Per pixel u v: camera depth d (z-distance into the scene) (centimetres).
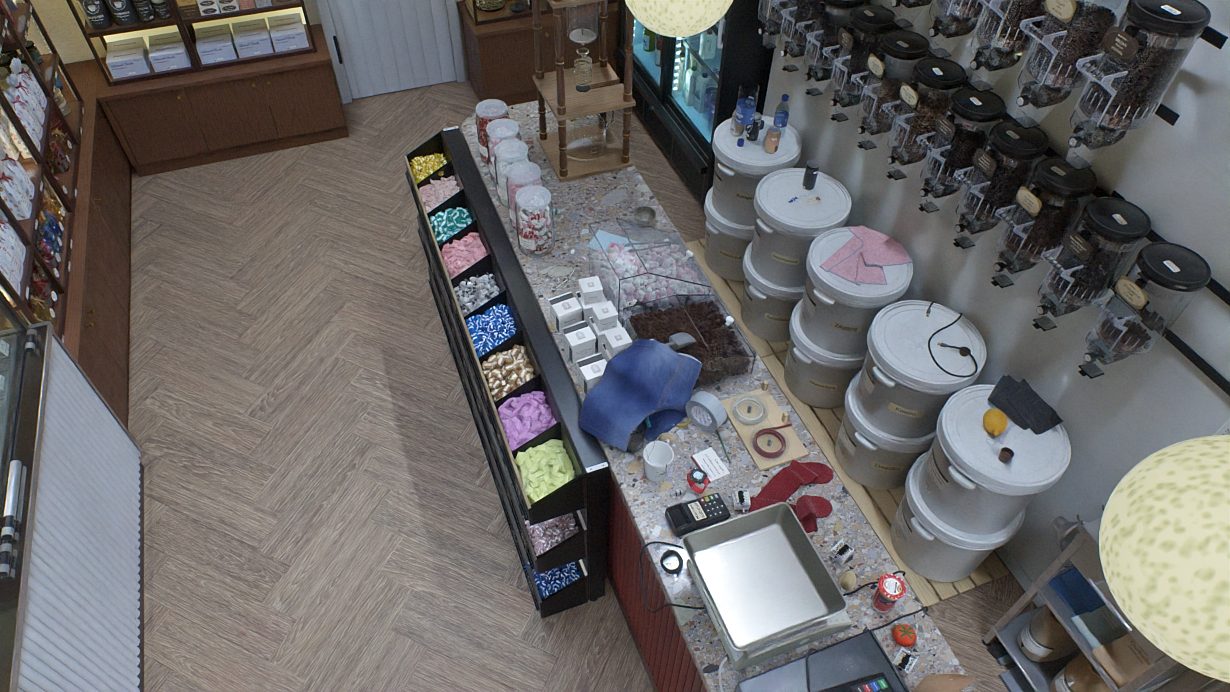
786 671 197.3
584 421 253.3
